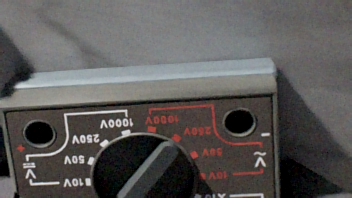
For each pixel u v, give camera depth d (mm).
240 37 236
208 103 216
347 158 249
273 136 219
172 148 219
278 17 233
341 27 233
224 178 225
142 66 240
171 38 238
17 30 241
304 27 234
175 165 227
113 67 243
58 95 224
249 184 225
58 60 243
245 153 221
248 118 223
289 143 248
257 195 226
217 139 220
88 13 237
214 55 239
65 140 224
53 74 240
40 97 224
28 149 226
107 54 241
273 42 236
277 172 223
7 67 245
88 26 238
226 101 216
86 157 225
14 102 223
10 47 243
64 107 220
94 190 229
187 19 235
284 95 242
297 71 239
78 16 238
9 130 224
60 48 242
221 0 233
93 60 242
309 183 235
